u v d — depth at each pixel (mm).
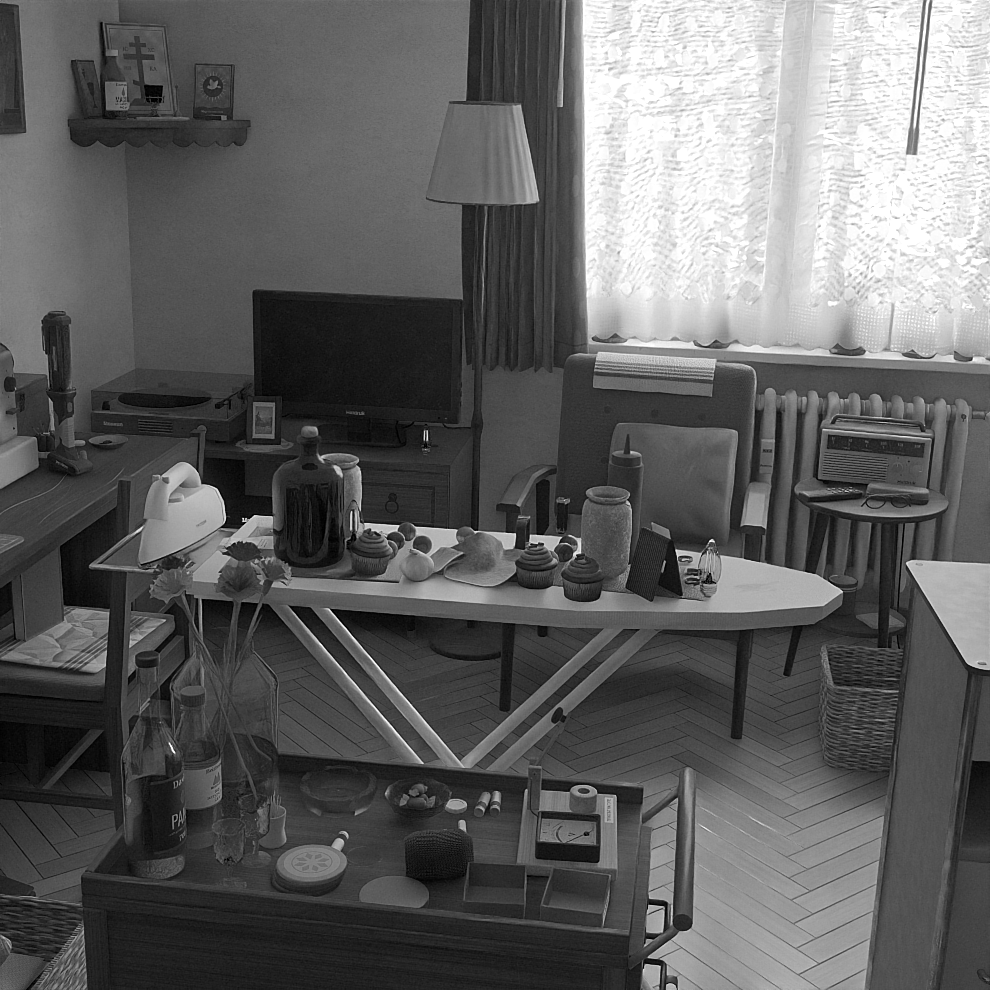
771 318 4017
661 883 2935
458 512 4182
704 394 3855
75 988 2313
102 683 2762
